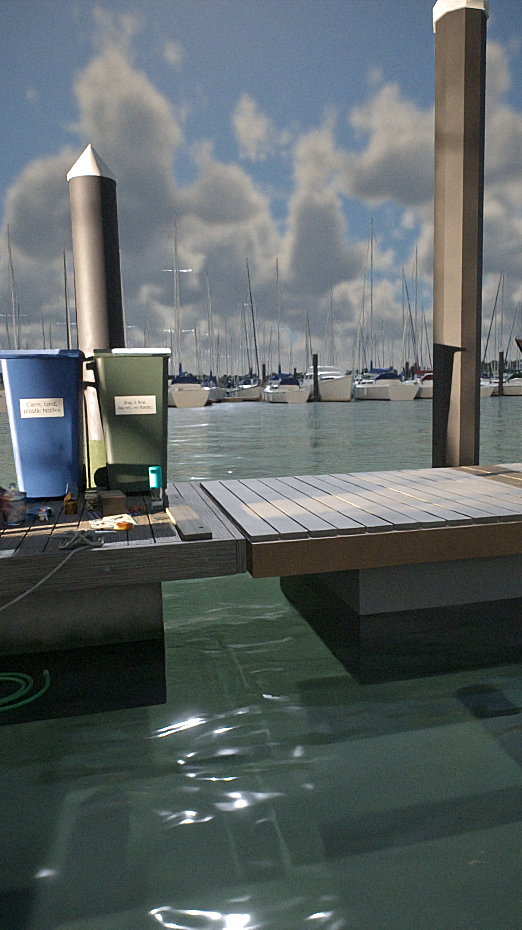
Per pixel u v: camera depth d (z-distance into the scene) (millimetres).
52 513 3587
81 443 4314
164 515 3568
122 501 3532
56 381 3998
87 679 3010
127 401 4107
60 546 2847
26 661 2934
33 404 3990
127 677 3053
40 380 3978
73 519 3524
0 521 3518
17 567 2741
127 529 3213
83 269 4620
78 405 4097
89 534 2897
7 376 3938
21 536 3130
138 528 3246
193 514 3418
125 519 3481
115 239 4694
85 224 4571
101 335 4672
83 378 4762
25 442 4023
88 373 4718
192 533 2961
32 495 4087
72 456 4096
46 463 4070
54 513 3715
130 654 3043
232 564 2963
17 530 3272
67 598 2944
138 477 4211
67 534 2881
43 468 4072
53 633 2948
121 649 3031
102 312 4657
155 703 3102
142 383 4117
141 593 3021
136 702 3078
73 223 4627
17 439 4012
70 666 2984
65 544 2899
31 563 2753
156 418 4179
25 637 2921
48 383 3990
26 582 2757
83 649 2989
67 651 2972
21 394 3970
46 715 2985
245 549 2970
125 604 3010
